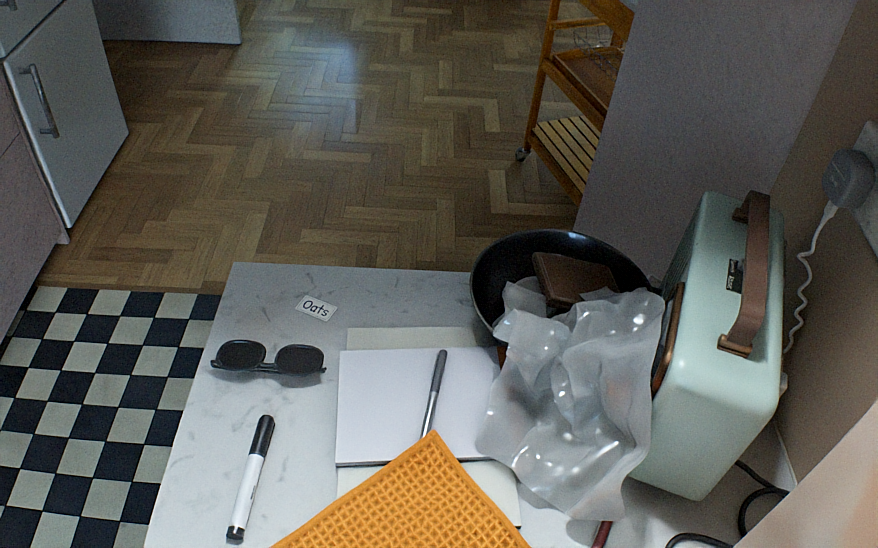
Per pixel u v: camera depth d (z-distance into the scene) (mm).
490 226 2331
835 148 648
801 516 458
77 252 2123
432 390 722
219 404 726
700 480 622
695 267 635
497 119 2849
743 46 868
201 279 2067
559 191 2500
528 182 2531
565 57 2293
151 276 2064
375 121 2784
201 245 2178
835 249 646
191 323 1937
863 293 595
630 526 650
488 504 648
